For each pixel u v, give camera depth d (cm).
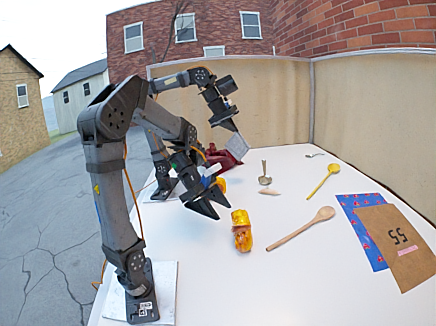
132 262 27.9
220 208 64.1
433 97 29.5
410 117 43.5
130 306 27.9
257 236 49.8
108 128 22.6
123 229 27.7
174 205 67.6
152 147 67.7
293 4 117.4
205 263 42.3
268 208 61.5
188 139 45.6
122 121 25.4
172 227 56.0
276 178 80.8
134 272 28.1
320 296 29.1
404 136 48.6
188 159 48.7
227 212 61.7
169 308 29.5
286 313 27.3
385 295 22.6
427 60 26.5
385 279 26.3
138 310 27.2
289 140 123.2
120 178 27.5
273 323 25.8
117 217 26.6
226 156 91.0
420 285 18.8
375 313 19.9
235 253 44.8
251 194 70.8
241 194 71.4
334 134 98.9
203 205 46.5
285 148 117.2
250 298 32.1
